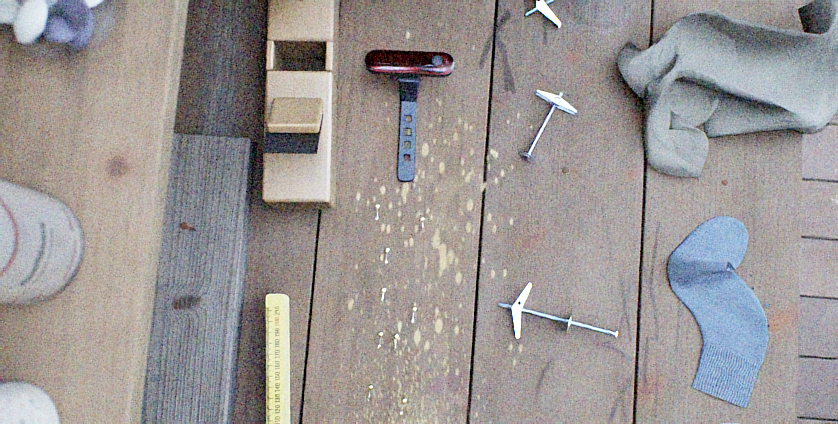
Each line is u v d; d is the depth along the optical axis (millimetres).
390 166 774
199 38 785
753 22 743
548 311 762
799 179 782
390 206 769
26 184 409
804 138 1689
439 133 779
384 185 772
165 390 712
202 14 788
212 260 726
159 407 710
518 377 754
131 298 404
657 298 765
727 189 779
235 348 729
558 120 784
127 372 399
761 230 775
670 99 778
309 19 729
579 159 780
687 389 756
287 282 760
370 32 789
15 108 414
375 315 757
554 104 778
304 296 759
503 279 764
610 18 797
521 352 757
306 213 768
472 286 763
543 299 763
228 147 738
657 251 771
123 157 412
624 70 761
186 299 721
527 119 783
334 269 762
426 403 749
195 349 716
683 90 776
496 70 788
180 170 735
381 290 755
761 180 781
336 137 769
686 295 763
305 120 690
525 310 753
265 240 764
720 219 773
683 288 763
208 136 739
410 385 751
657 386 756
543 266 767
